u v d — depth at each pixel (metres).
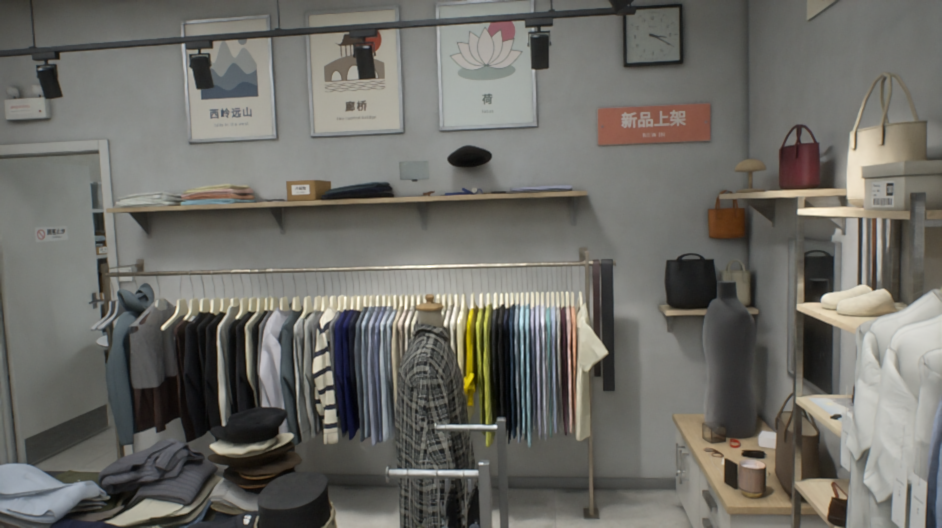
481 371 3.335
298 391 3.438
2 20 4.002
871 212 1.601
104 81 3.964
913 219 1.415
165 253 4.018
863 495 1.285
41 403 4.565
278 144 3.880
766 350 3.372
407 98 3.773
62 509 2.156
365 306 3.519
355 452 3.998
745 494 2.548
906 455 1.099
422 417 2.109
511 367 3.279
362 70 2.680
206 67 2.753
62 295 4.781
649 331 3.741
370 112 3.796
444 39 3.713
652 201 3.675
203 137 3.919
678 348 3.731
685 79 3.598
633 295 3.733
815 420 2.759
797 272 2.097
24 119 4.019
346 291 3.570
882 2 2.123
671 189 3.658
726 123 3.595
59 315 4.748
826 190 2.388
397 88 3.767
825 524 2.456
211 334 3.464
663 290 3.712
